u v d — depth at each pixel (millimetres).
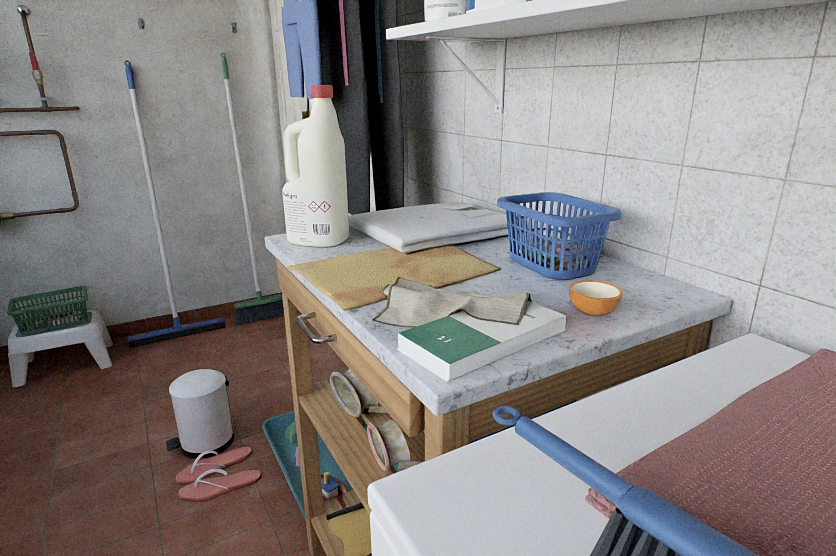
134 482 1638
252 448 1788
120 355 2408
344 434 1065
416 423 621
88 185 2334
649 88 836
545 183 1080
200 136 2500
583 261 883
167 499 1570
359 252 995
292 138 1008
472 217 1095
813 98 645
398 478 453
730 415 518
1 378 2224
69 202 2317
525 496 433
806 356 651
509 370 584
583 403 558
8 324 2340
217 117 2512
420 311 714
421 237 966
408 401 607
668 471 444
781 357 649
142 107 2347
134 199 2440
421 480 451
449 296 748
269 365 2316
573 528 402
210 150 2540
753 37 691
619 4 626
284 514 1514
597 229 878
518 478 453
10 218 2185
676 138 811
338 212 1015
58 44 2136
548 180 1070
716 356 652
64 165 2268
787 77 665
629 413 541
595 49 913
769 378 603
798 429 500
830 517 398
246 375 2237
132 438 1842
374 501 436
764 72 687
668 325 708
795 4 634
